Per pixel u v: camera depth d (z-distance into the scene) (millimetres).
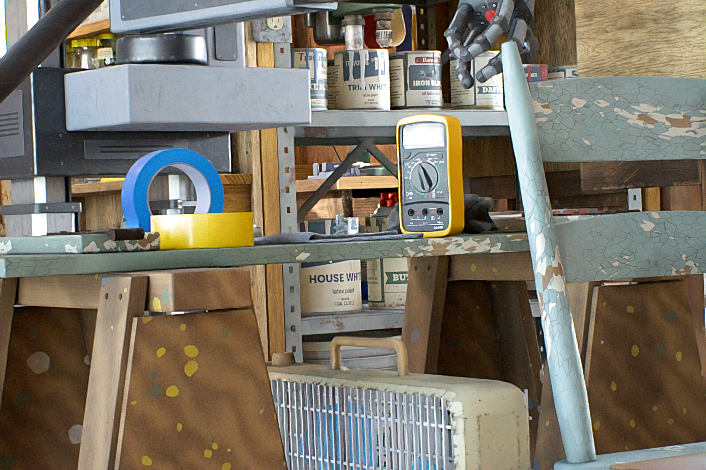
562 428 1889
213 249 1866
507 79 1932
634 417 2078
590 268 1948
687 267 2028
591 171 2567
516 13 2281
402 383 1933
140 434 1747
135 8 2853
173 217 1903
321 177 5819
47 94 2846
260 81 2884
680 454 1912
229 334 1803
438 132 2093
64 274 1778
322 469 2044
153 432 1755
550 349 1896
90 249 1809
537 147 1922
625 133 2020
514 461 1863
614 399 2063
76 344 2131
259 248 1895
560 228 1929
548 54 4289
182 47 2826
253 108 2875
